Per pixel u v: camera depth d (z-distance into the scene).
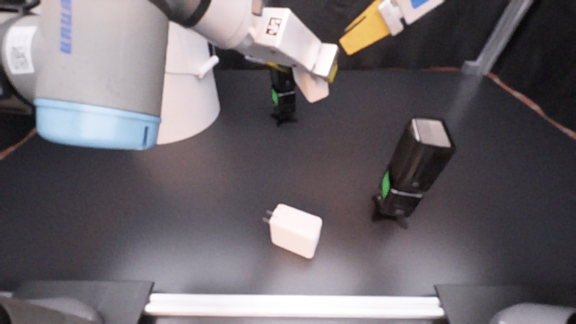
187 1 0.164
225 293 0.328
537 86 0.687
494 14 0.742
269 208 0.430
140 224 0.406
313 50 0.253
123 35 0.128
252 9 0.198
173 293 0.328
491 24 0.761
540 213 0.422
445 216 0.418
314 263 0.358
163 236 0.390
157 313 0.305
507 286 0.310
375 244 0.380
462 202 0.439
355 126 0.613
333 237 0.389
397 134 0.588
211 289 0.332
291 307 0.298
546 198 0.446
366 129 0.603
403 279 0.341
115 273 0.348
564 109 0.602
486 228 0.400
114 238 0.388
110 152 0.540
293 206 0.433
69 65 0.120
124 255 0.367
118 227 0.402
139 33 0.134
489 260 0.361
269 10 0.215
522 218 0.414
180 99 0.513
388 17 0.245
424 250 0.373
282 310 0.296
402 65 0.869
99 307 0.293
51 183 0.473
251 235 0.391
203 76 0.512
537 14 0.686
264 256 0.366
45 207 0.432
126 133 0.137
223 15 0.185
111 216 0.418
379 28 0.261
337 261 0.360
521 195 0.451
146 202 0.440
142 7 0.133
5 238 0.388
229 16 0.188
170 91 0.489
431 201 0.441
